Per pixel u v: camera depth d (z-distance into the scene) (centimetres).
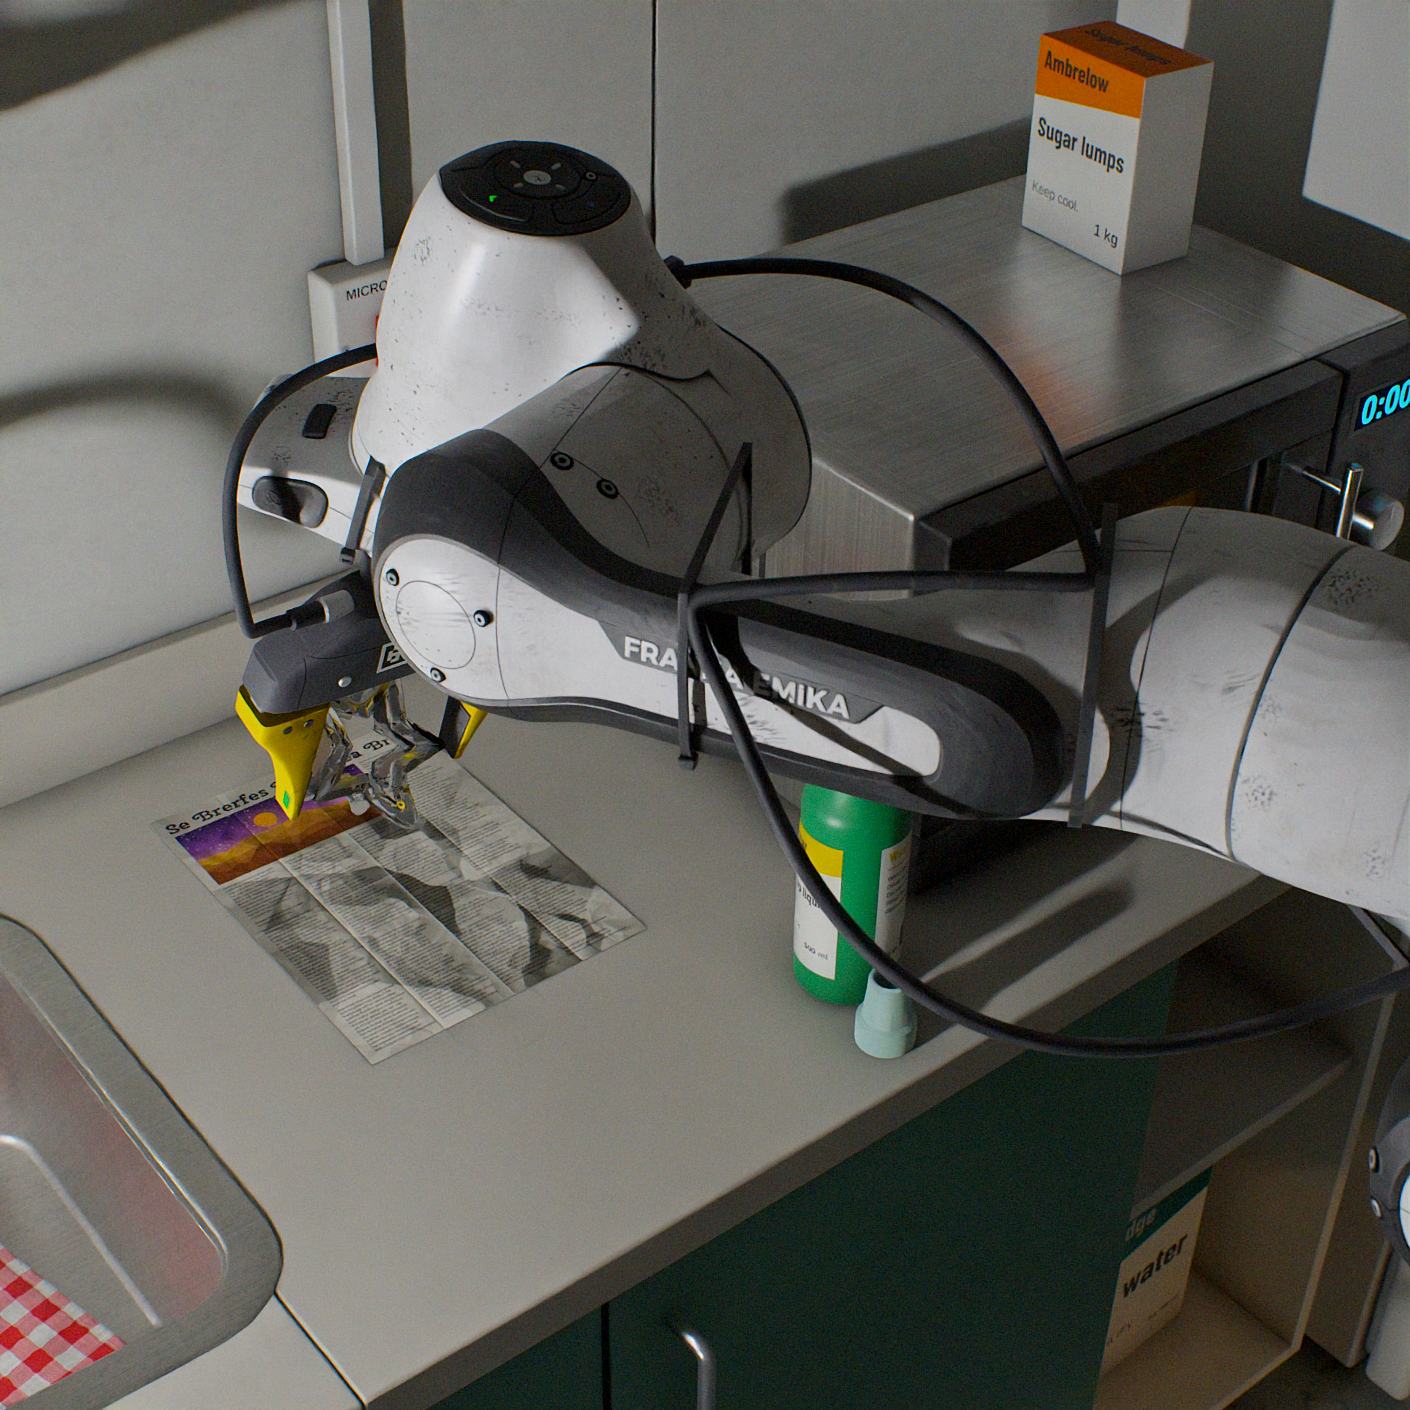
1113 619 68.2
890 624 69.5
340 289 149.8
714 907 147.3
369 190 149.7
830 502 138.7
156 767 158.1
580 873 149.6
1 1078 148.1
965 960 143.6
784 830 69.1
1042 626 68.4
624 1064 134.9
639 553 72.9
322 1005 138.2
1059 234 166.2
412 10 147.3
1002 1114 148.1
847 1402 153.3
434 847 151.5
